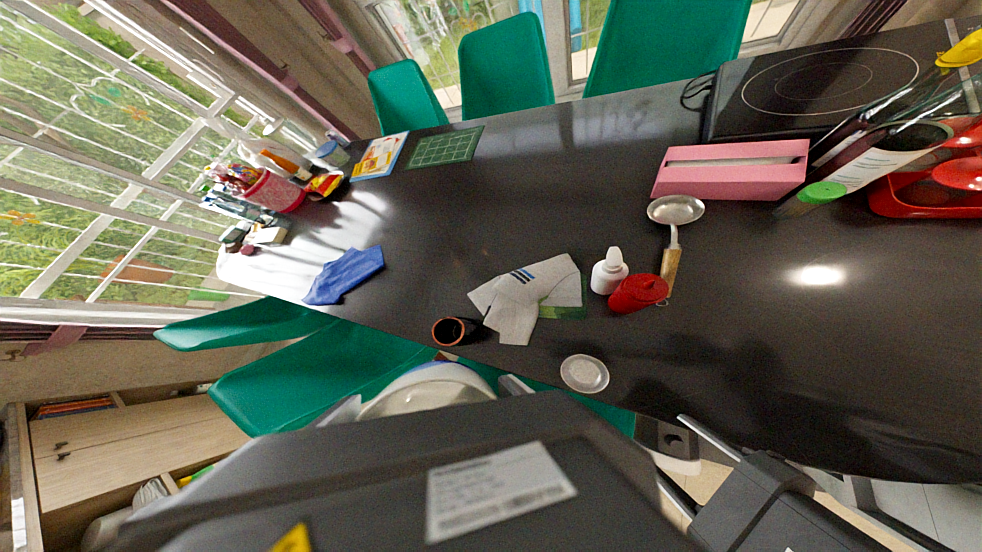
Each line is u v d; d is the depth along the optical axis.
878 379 0.298
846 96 0.391
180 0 1.119
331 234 0.884
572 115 0.689
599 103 0.670
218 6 1.341
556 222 0.559
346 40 1.423
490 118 0.828
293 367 0.764
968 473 0.251
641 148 0.560
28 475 0.791
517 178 0.663
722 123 0.449
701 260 0.420
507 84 1.070
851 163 0.326
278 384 0.662
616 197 0.530
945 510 0.280
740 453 0.199
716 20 0.725
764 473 0.176
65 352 1.162
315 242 0.900
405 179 0.860
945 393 0.276
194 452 1.020
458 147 0.820
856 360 0.310
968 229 0.323
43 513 0.699
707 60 0.808
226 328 0.969
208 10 1.198
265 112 1.611
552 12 1.213
